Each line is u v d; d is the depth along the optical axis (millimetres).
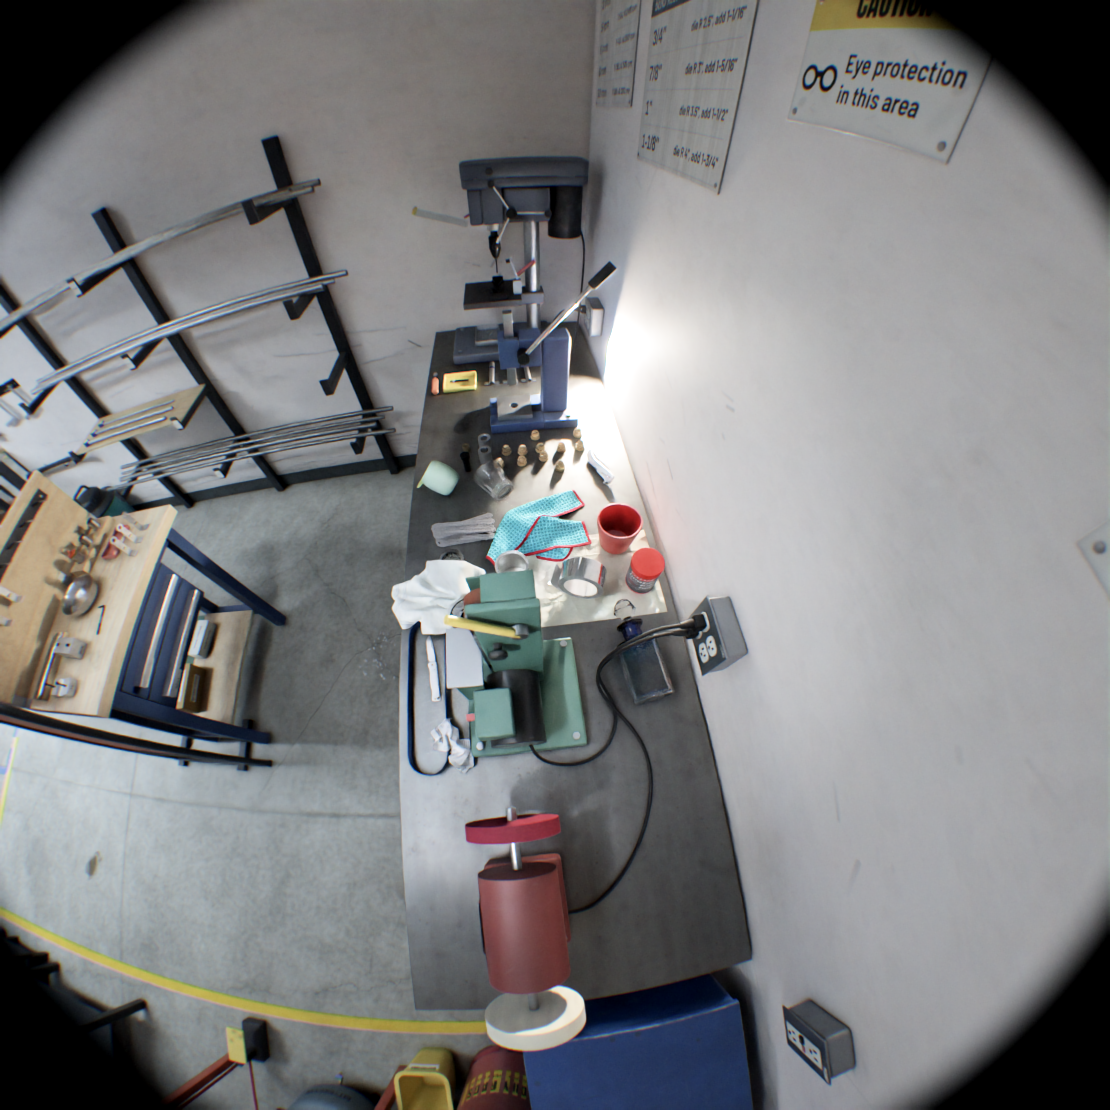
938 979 188
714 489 674
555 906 460
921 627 280
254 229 1039
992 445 198
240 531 2063
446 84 788
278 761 1426
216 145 750
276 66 614
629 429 1143
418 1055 822
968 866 199
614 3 515
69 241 767
